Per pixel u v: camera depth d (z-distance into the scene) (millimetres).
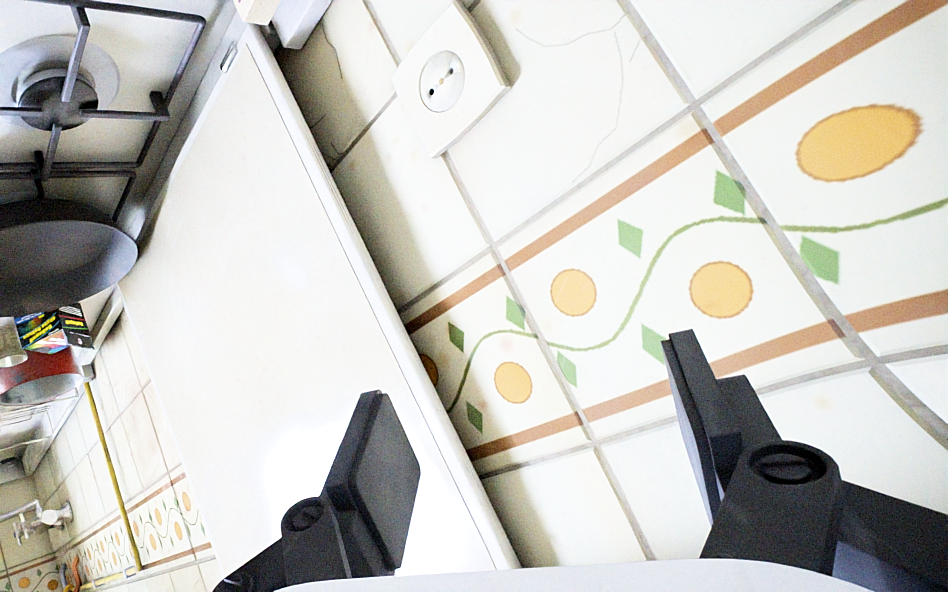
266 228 590
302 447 616
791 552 83
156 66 614
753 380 312
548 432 415
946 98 256
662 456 357
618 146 349
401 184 485
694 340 128
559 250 388
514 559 437
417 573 515
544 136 384
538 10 372
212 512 820
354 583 102
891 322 271
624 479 378
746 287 308
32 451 1780
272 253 591
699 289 326
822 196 279
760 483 94
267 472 682
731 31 296
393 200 495
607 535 393
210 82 646
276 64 542
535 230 399
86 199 784
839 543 88
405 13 455
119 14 536
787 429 304
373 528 140
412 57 445
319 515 134
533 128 389
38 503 1643
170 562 1056
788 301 295
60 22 519
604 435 384
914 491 278
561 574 87
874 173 267
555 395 407
